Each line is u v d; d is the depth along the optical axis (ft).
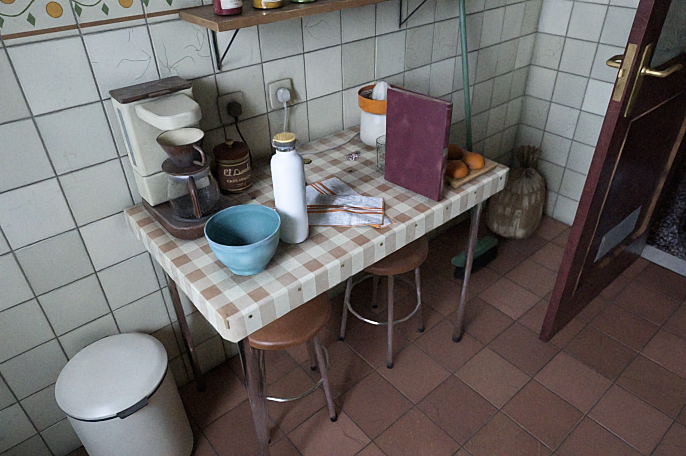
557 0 7.020
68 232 4.060
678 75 5.022
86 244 4.204
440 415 5.320
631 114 4.602
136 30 3.742
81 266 4.260
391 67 5.710
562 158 7.907
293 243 3.788
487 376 5.735
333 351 6.095
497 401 5.451
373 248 3.810
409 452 4.975
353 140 5.368
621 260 6.839
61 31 3.427
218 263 3.607
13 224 3.757
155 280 4.823
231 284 3.409
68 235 4.070
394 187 4.491
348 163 4.910
